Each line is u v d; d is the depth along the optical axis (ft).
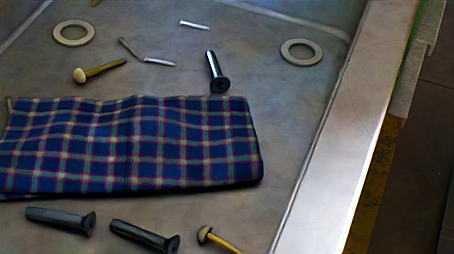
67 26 2.846
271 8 2.951
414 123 5.600
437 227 4.872
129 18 2.905
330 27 2.892
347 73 1.399
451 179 4.179
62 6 2.946
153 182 2.225
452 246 3.832
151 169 2.247
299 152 2.403
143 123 2.333
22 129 2.396
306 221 1.133
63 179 2.209
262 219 2.194
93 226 2.128
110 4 2.969
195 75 2.667
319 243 1.104
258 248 2.116
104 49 2.756
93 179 2.218
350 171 1.214
